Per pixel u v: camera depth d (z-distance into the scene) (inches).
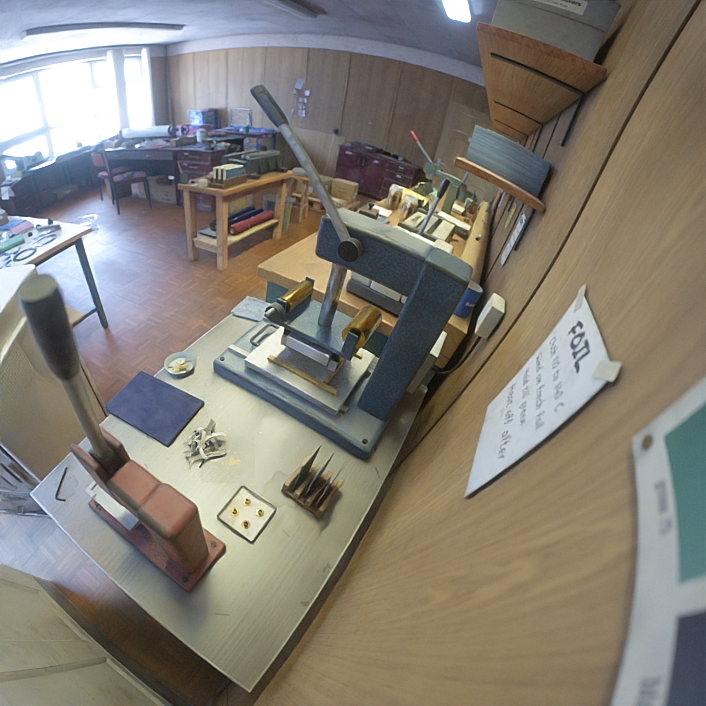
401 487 26.41
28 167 123.86
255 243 109.23
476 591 7.70
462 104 76.09
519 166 14.50
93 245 111.80
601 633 2.77
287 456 28.93
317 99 121.06
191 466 28.13
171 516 15.12
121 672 38.19
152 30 69.10
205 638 21.89
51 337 6.95
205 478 27.83
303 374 29.20
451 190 51.98
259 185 82.71
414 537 15.98
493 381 15.90
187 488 27.38
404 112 101.41
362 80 95.46
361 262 19.02
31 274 34.14
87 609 50.74
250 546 25.17
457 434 18.47
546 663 3.68
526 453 8.78
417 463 25.57
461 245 48.81
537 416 8.66
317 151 154.32
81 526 25.59
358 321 23.48
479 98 66.54
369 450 27.58
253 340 32.46
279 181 88.06
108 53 94.39
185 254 104.29
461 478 14.02
